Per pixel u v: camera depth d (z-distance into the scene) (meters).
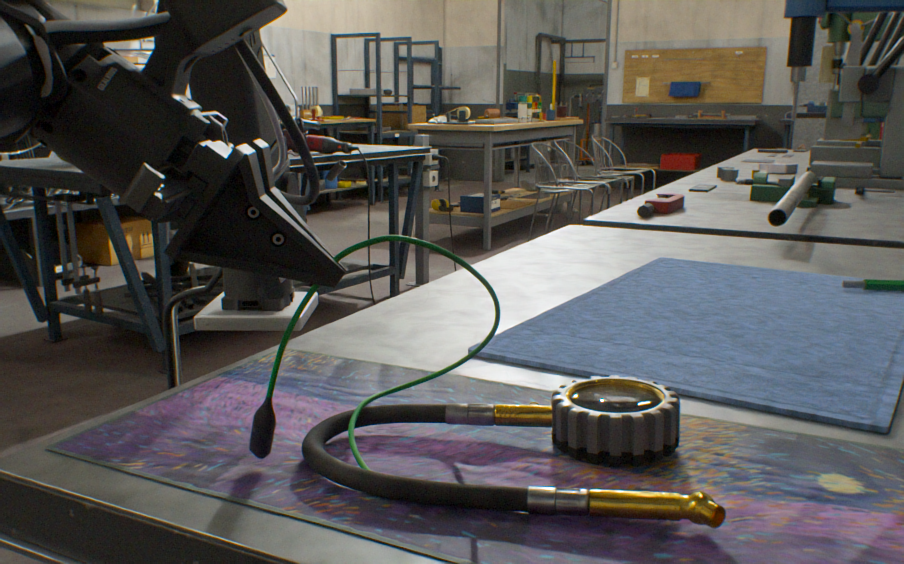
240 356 3.458
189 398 0.547
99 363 3.362
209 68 0.626
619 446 0.437
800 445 0.475
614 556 0.359
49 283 3.611
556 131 6.930
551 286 0.881
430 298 0.827
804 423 0.509
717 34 9.140
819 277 0.908
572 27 14.419
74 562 0.428
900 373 0.589
